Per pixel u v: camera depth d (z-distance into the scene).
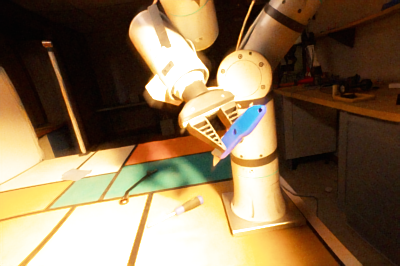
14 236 0.751
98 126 4.836
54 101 3.975
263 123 0.528
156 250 0.577
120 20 4.287
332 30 1.817
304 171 2.432
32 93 2.978
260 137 0.537
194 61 0.443
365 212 1.340
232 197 0.718
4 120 1.310
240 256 0.518
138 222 0.702
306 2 0.487
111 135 5.464
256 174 0.566
